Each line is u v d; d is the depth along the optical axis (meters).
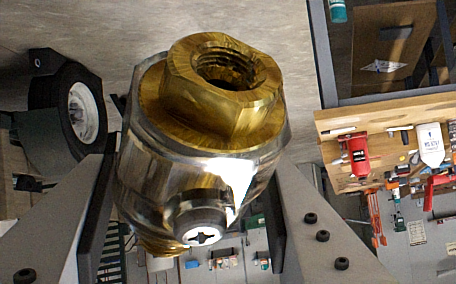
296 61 3.807
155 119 0.093
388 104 1.873
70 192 0.100
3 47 2.705
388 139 2.329
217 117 0.095
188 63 0.094
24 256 0.082
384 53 3.307
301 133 6.558
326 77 1.894
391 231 9.372
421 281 9.272
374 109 1.859
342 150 2.223
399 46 3.227
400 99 1.886
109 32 2.768
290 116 5.513
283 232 0.106
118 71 3.336
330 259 0.095
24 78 3.157
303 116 5.632
